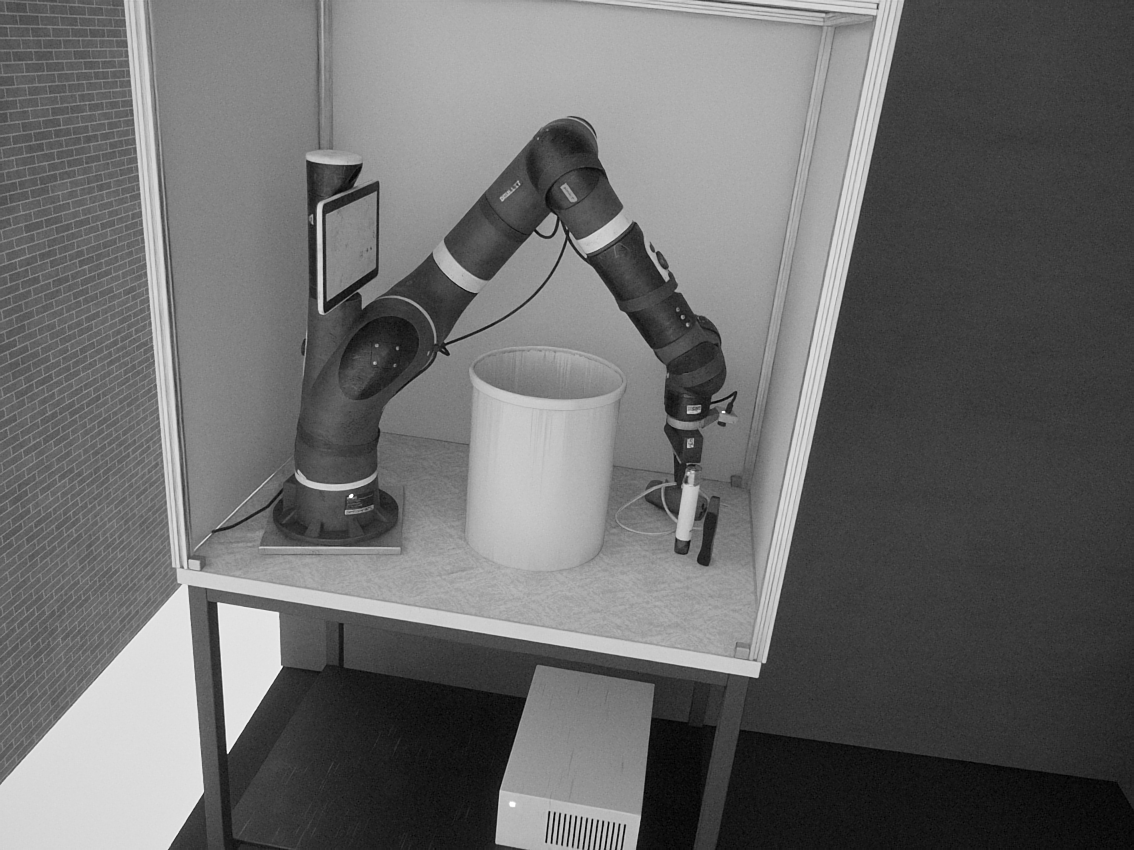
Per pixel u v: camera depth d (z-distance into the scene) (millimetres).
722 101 1652
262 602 1461
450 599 1439
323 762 1901
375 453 1561
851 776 2334
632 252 1389
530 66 1673
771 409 1715
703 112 1663
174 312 1301
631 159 1709
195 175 1343
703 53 1627
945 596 2235
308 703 2057
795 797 2250
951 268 1944
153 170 1212
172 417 1347
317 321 1445
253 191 1524
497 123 1718
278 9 1521
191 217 1348
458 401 1937
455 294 1597
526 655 2410
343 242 1391
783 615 2296
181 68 1270
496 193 1542
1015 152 1848
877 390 2058
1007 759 2397
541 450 1452
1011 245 1915
